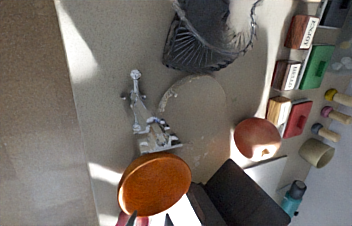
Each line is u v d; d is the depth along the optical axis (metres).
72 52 0.223
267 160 0.483
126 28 0.234
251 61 0.330
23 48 0.918
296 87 0.391
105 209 0.344
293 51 0.359
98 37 0.227
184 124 0.332
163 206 0.330
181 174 0.333
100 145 0.287
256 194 0.342
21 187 1.201
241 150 0.350
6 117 1.011
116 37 0.234
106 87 0.255
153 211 0.322
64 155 1.221
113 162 0.309
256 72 0.345
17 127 1.051
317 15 0.337
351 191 0.520
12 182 1.166
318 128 0.483
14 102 0.996
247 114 0.383
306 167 0.584
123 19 0.229
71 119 1.144
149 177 0.342
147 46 0.253
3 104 0.982
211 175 0.421
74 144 1.216
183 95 0.306
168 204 0.331
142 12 0.234
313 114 0.475
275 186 0.541
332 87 0.458
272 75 0.364
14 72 0.943
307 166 0.584
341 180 0.539
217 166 0.416
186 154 0.364
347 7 0.319
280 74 0.346
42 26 0.911
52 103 1.068
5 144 1.062
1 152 1.073
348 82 0.476
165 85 0.287
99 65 0.240
